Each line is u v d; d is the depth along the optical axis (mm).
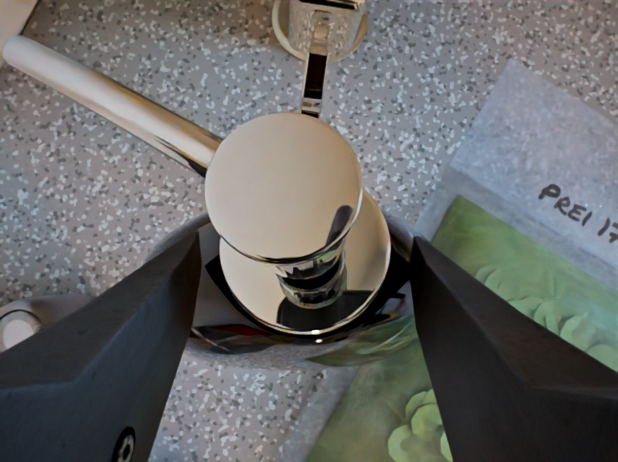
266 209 60
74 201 287
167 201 290
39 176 287
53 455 68
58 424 69
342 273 99
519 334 85
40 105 290
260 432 283
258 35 302
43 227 284
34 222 284
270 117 62
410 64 307
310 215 60
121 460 88
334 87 303
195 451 280
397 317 129
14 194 285
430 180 302
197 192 292
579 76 314
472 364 91
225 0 303
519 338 84
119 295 94
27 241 283
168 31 299
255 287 99
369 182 299
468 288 100
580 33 316
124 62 295
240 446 281
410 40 308
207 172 61
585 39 316
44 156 288
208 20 301
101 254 285
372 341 132
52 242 284
